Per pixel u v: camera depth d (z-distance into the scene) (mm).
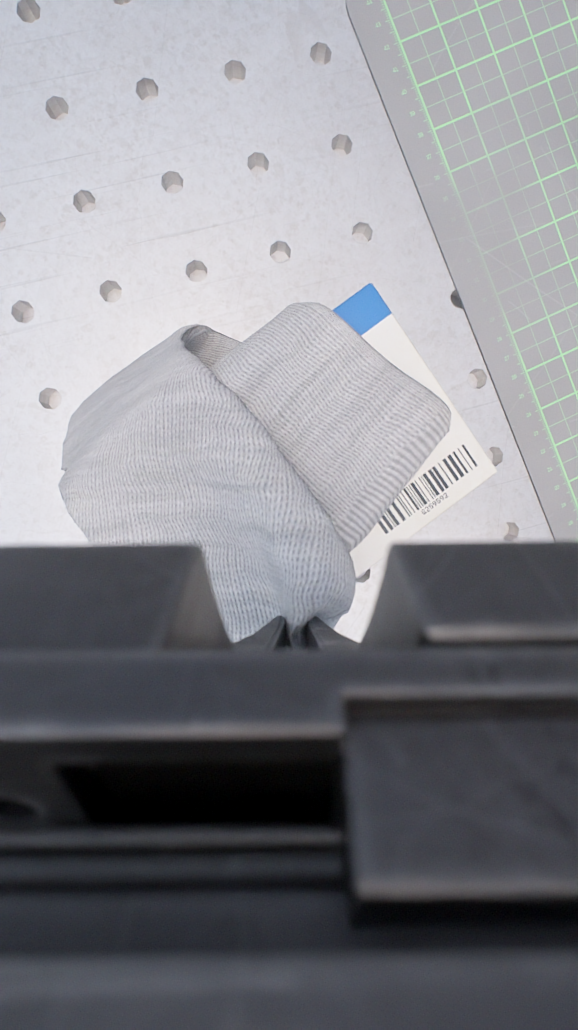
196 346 241
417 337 269
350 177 258
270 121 251
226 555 151
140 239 251
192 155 249
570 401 278
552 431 279
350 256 261
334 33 250
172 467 151
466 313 268
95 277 250
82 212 247
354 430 157
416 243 264
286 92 251
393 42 251
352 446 156
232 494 146
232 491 145
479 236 265
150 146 247
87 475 158
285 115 252
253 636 103
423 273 266
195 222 252
